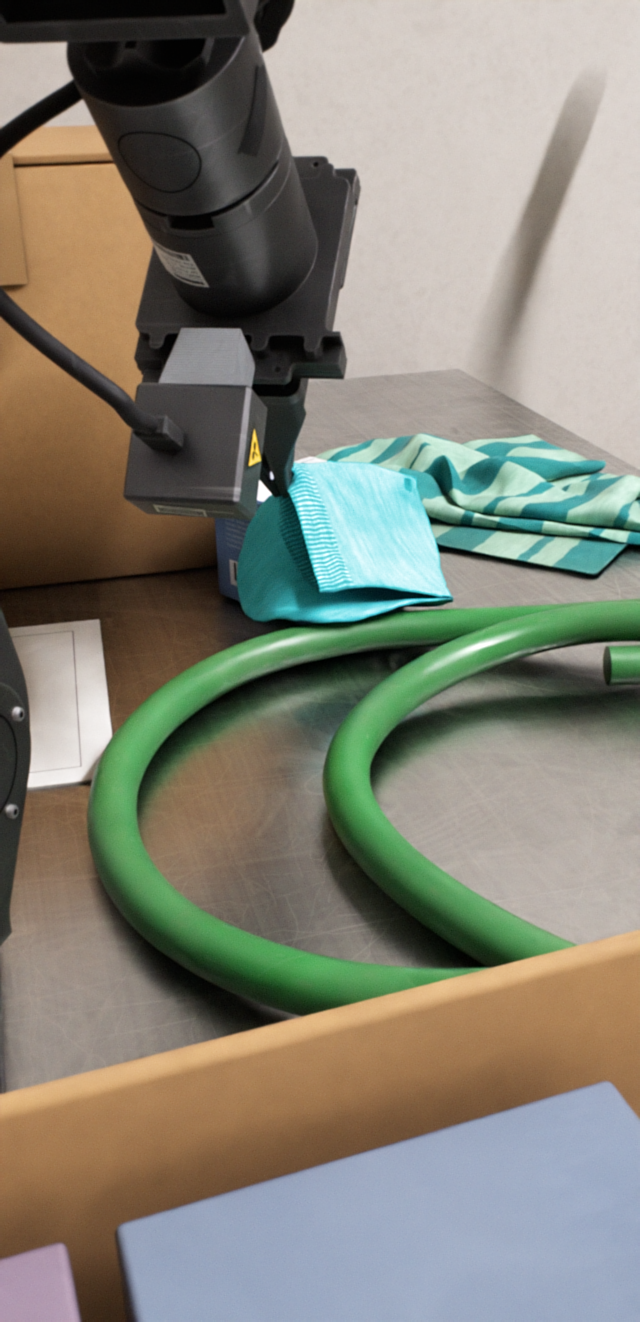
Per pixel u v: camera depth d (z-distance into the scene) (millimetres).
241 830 418
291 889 387
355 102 978
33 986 348
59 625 575
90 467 602
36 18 345
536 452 783
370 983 313
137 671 532
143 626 575
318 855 404
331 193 458
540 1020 153
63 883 393
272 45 411
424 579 548
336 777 416
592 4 998
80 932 370
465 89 998
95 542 619
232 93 360
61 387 583
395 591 570
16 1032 332
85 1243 143
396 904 379
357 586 526
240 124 370
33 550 613
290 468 523
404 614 537
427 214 1031
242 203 396
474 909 349
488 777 446
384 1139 153
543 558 636
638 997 158
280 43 944
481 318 1083
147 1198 143
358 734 442
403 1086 150
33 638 562
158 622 579
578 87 1023
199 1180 145
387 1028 145
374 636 532
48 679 524
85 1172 139
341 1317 121
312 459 618
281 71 953
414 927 369
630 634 501
